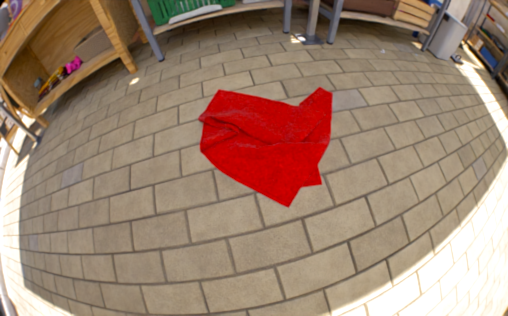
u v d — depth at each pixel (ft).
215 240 1.460
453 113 2.006
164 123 1.977
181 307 1.183
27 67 1.251
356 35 2.812
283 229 1.473
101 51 2.056
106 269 1.270
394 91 2.139
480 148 1.709
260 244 1.428
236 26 2.935
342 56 2.446
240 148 1.707
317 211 1.536
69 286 1.079
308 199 1.570
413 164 1.661
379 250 1.333
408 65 2.469
